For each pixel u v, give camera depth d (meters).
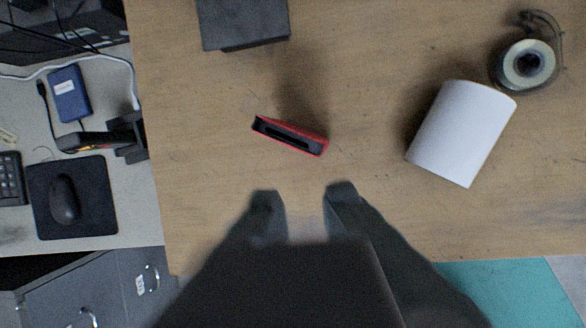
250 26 0.372
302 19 0.413
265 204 0.145
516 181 0.383
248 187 0.450
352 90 0.409
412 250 0.103
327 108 0.418
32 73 0.689
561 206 0.376
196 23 0.441
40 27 0.515
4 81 0.705
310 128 0.425
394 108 0.402
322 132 0.422
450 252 0.406
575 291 1.193
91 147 0.526
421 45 0.388
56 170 0.697
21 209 0.732
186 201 0.471
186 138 0.461
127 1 0.457
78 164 0.685
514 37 0.368
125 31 0.571
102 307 1.065
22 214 0.733
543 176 0.377
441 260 0.409
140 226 0.675
